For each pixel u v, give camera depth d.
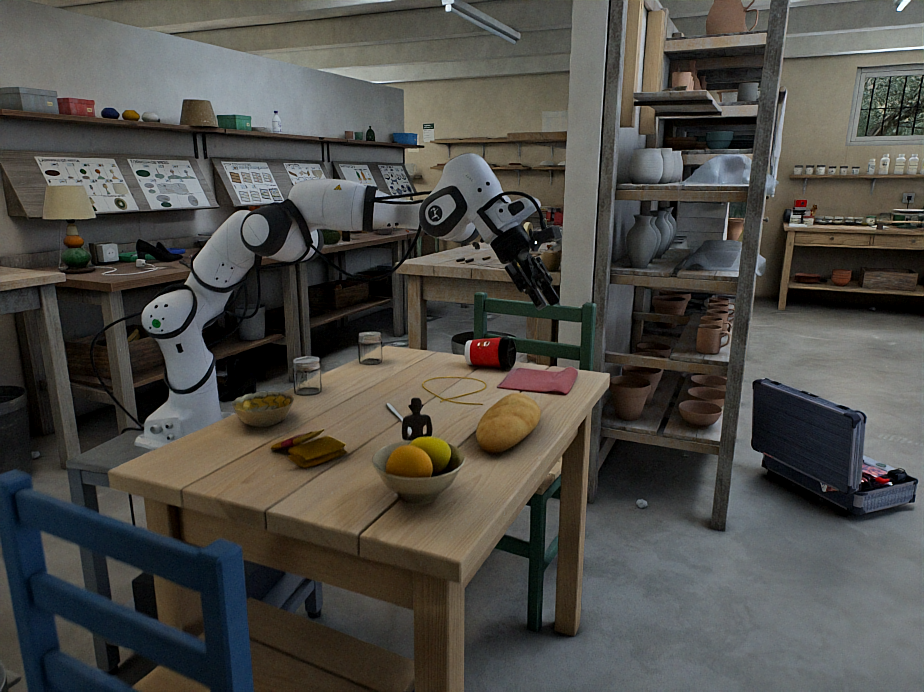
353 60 6.832
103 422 3.406
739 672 1.724
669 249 3.031
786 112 6.433
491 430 1.222
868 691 1.668
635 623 1.904
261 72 4.437
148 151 3.703
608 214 2.300
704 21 5.450
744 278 2.168
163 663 0.766
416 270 2.662
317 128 5.040
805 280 6.249
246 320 3.810
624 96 2.372
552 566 2.175
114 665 1.703
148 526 1.201
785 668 1.740
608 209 2.296
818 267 6.624
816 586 2.083
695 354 2.404
